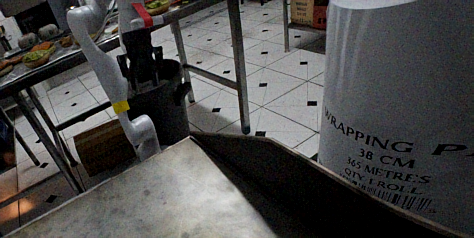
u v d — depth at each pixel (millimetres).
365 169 345
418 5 241
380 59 270
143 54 739
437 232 136
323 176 180
